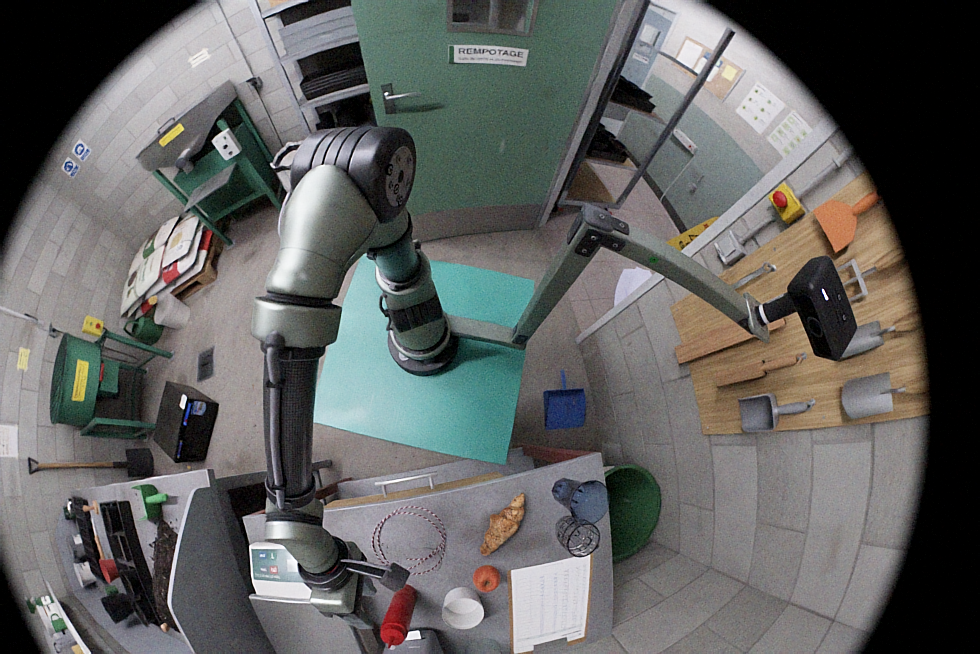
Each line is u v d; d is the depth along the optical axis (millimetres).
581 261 263
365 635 488
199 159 725
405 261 267
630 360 1047
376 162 110
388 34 263
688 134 886
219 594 422
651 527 906
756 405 425
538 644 535
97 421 701
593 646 536
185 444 1193
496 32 280
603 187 1430
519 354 663
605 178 1690
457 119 713
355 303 677
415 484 1204
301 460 186
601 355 1279
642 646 446
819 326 81
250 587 557
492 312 674
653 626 500
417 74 465
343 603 235
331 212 118
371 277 686
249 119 779
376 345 665
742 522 482
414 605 507
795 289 97
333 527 577
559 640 534
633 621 566
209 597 385
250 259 1582
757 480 440
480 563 570
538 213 1414
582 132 789
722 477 591
